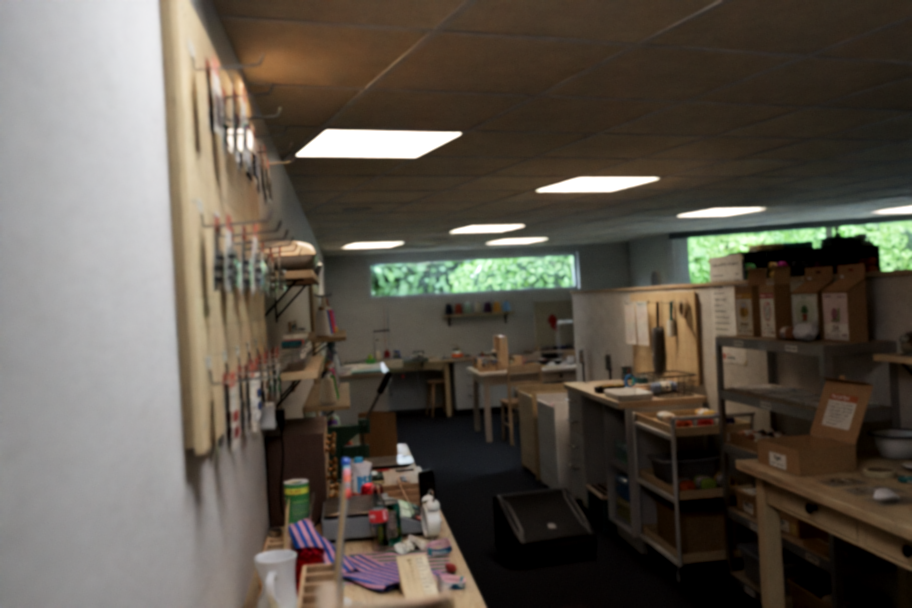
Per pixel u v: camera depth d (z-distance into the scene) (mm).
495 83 2932
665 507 4896
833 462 2977
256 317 2306
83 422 869
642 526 5148
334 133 3582
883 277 3477
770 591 3184
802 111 3702
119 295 1035
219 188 1724
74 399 844
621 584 4689
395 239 9785
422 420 11634
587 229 9855
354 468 2856
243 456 2125
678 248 11166
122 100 1102
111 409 973
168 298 1322
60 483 791
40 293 766
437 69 2715
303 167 4457
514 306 12534
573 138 4048
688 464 4883
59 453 792
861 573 3400
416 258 12367
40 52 801
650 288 6089
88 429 884
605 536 5628
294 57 2502
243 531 2048
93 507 886
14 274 708
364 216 7074
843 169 5729
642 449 5203
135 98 1175
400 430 10826
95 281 938
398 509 2382
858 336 3431
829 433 3144
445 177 5096
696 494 4547
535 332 12284
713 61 2800
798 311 3806
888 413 3415
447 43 2447
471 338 12457
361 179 4992
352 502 2568
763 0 2224
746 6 2265
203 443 1376
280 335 3536
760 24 2429
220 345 1620
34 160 769
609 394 5425
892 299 3428
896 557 2433
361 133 3613
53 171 819
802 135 4310
